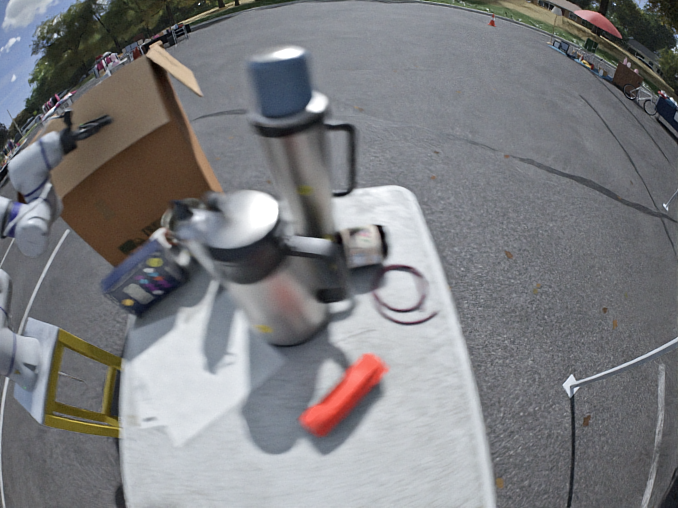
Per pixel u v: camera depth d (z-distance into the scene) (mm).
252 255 294
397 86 2545
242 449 402
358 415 428
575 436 854
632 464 633
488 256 1408
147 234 991
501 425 969
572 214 1528
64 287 1545
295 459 393
